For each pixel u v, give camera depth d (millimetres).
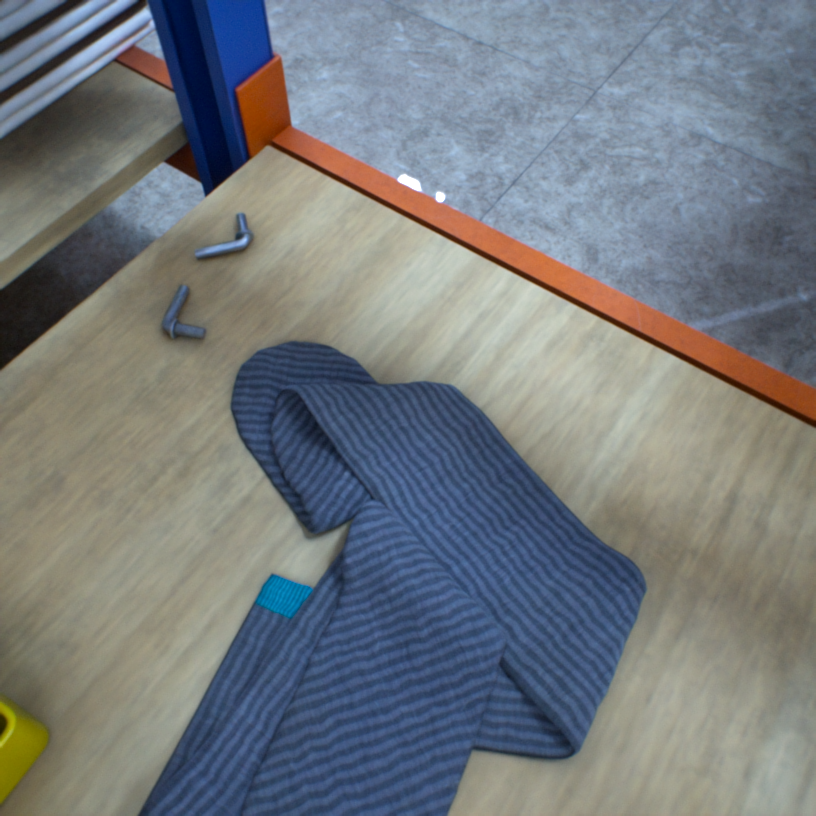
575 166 825
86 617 388
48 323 721
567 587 384
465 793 348
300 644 371
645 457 433
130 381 459
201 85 562
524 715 361
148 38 935
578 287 494
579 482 425
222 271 502
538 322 481
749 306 730
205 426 444
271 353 461
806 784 351
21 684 372
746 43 928
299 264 505
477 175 819
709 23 948
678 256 761
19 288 742
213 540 409
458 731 353
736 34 937
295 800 336
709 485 425
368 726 351
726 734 361
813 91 884
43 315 725
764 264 756
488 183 813
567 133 851
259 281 498
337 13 961
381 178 544
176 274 501
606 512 416
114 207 795
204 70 558
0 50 528
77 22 561
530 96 883
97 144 561
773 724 363
